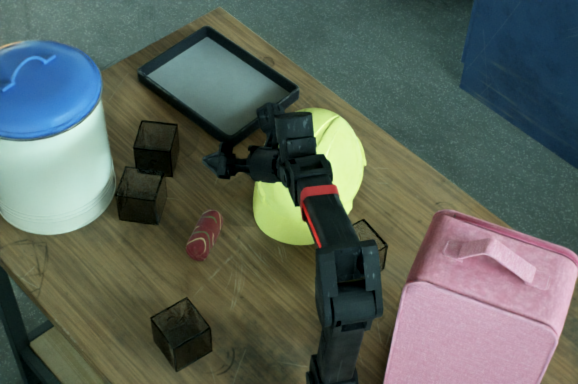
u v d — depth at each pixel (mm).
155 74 2209
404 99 3416
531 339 1433
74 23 3627
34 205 1855
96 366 1740
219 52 2261
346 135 1910
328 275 1353
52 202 1852
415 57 3556
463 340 1499
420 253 1497
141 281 1857
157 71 2215
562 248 1491
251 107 2150
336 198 1465
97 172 1878
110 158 1938
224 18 2350
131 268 1876
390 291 1857
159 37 3590
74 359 2498
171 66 2227
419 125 3338
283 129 1591
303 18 3679
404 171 2052
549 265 1470
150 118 2131
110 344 1768
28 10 3667
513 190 3162
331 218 1424
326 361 1505
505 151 3271
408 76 3491
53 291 1838
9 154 1753
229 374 1735
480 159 3245
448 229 1509
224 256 1900
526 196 3148
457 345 1515
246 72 2221
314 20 3673
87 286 1847
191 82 2195
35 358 2497
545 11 2978
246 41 2299
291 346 1775
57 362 2491
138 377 1727
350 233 1393
